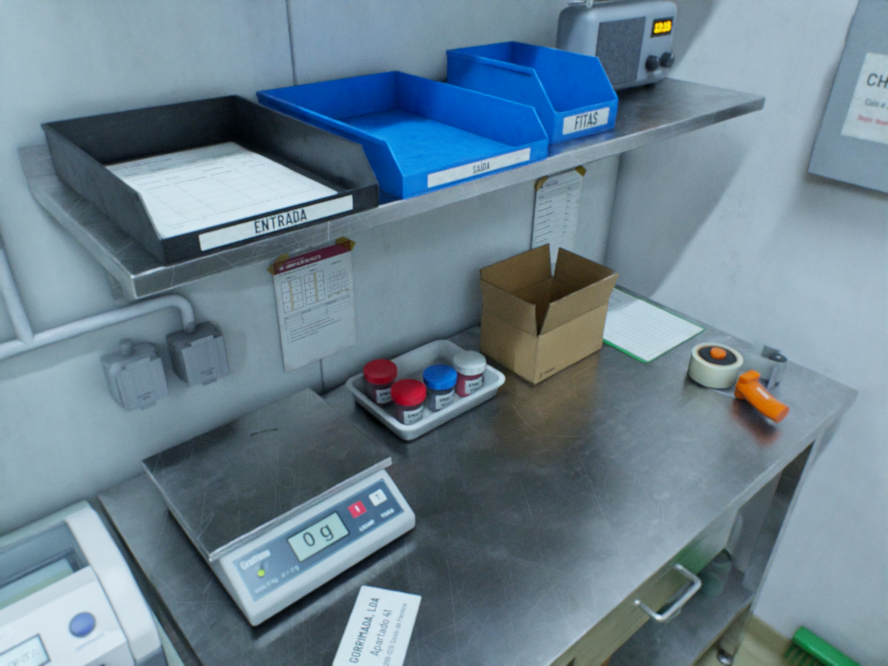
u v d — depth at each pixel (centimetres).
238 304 117.2
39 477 106.7
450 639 91.8
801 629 174.9
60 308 98.2
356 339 138.7
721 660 187.6
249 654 89.5
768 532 161.8
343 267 128.2
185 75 96.3
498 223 152.4
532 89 102.6
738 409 135.0
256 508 98.3
